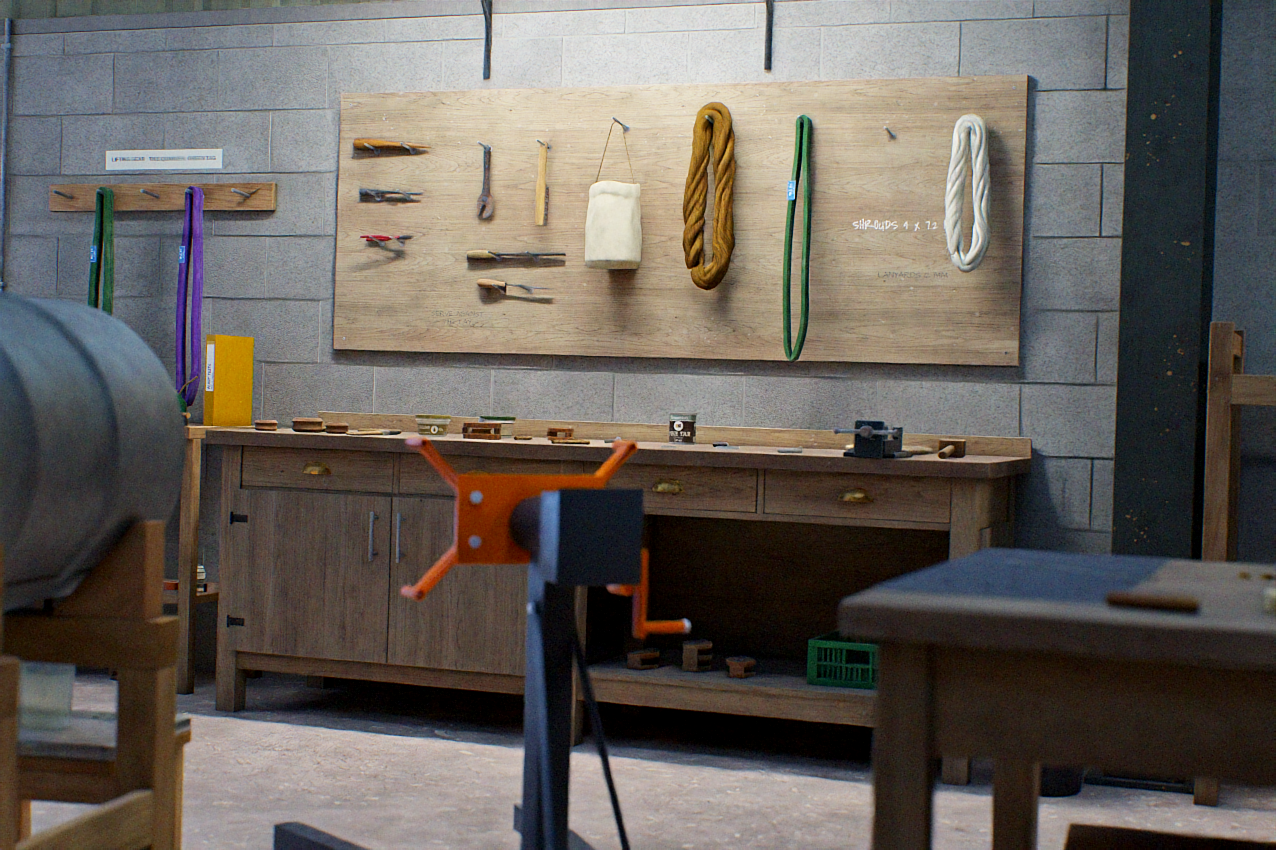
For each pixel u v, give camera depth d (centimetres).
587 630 619.3
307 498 605.7
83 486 335.3
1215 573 309.0
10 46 729.2
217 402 667.6
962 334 603.1
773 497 555.0
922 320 607.5
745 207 627.9
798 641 617.0
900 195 610.0
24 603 348.7
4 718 302.0
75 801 369.1
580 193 648.2
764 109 625.7
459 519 356.6
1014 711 245.4
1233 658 231.1
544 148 647.4
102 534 347.4
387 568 595.8
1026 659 244.9
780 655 619.1
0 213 730.6
